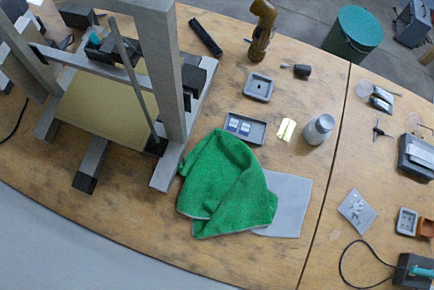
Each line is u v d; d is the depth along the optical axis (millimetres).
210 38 793
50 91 650
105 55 501
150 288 356
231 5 1968
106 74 518
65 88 691
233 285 634
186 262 643
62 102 627
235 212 663
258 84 780
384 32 2027
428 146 738
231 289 584
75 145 703
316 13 2010
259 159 725
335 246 672
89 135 713
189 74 513
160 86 422
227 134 705
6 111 715
